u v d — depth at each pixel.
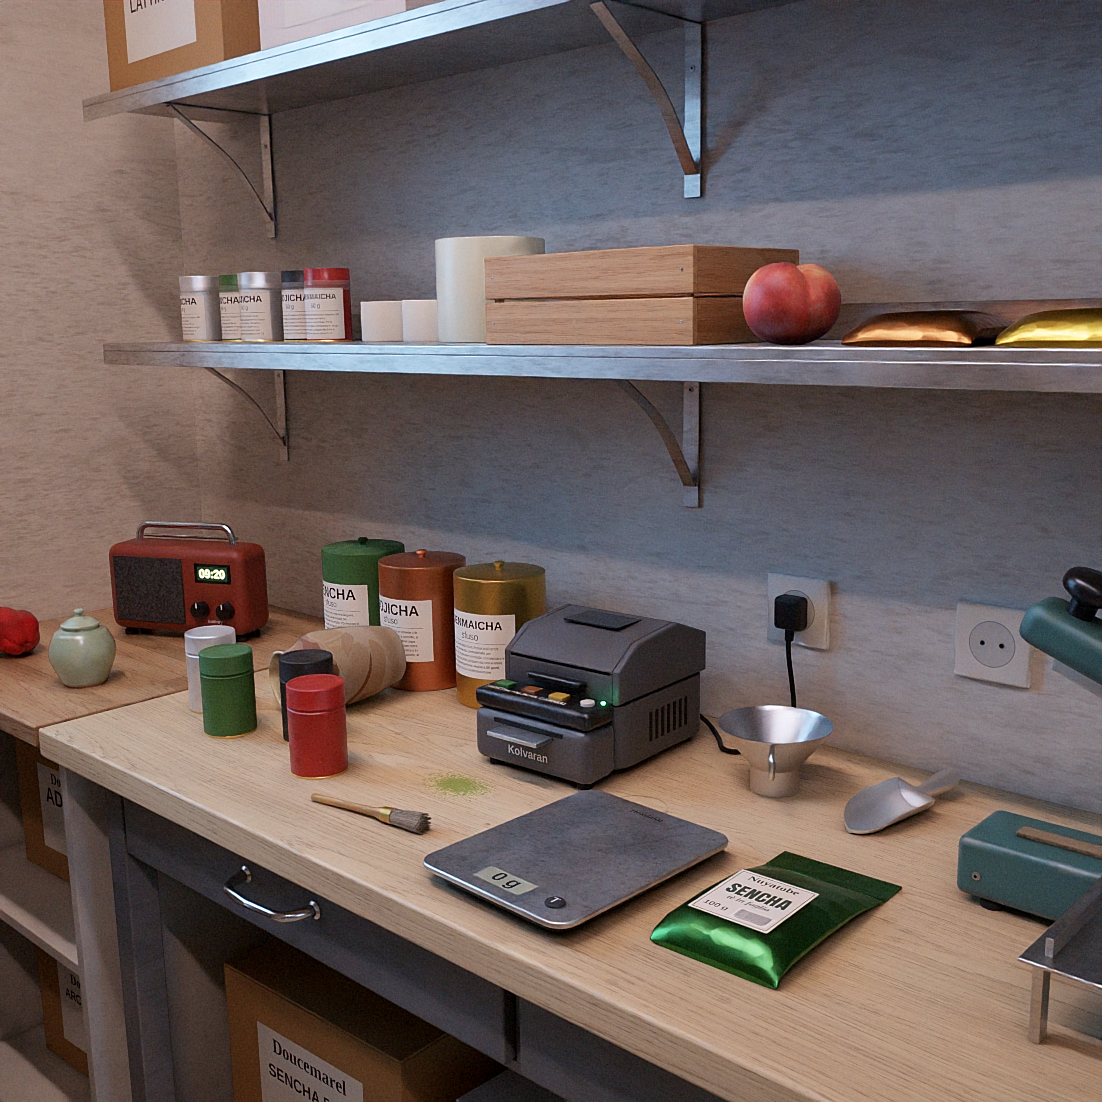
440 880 1.131
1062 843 1.033
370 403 1.964
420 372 1.479
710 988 0.942
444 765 1.421
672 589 1.598
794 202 1.393
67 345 2.130
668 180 1.506
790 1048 0.864
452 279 1.536
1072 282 1.199
